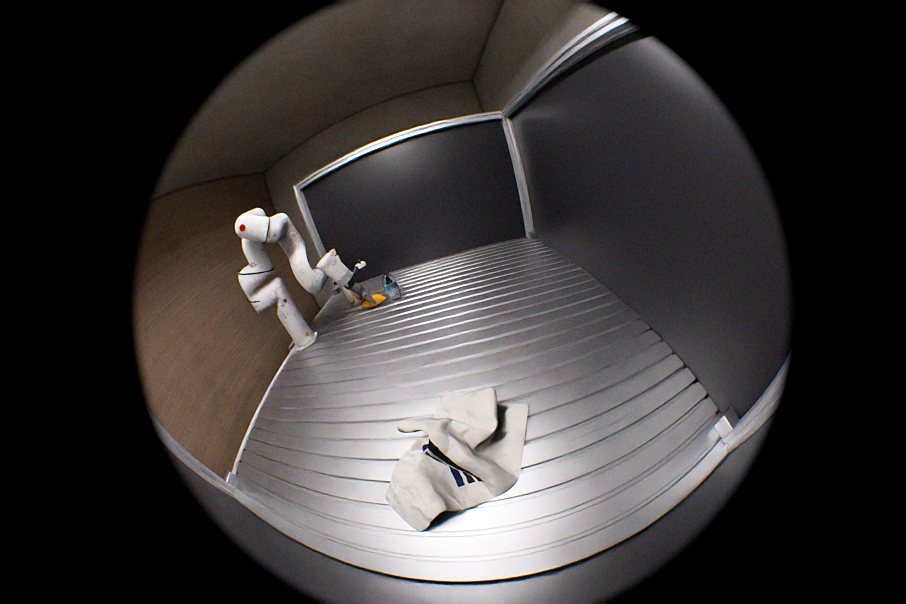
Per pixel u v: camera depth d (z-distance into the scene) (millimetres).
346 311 924
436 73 1199
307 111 1014
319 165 1794
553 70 291
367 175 918
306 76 545
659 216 288
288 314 663
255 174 1464
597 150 387
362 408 437
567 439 281
